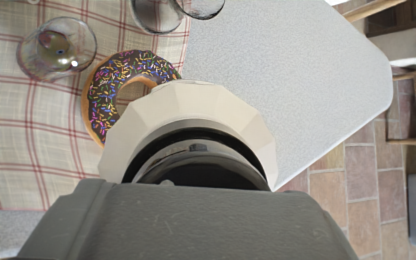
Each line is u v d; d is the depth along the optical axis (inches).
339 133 24.35
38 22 14.81
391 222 85.78
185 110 5.96
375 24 91.72
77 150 15.05
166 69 16.25
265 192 2.45
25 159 13.96
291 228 2.08
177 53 18.16
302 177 71.51
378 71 27.68
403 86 95.45
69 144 14.91
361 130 83.52
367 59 27.08
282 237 2.00
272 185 6.41
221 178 4.23
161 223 2.01
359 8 34.57
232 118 6.10
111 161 5.98
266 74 21.37
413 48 79.31
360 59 26.60
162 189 2.34
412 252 88.97
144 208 2.13
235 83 20.04
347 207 77.83
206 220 2.08
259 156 6.21
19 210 13.71
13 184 13.58
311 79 23.46
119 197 2.22
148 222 2.01
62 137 14.80
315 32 24.21
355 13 34.78
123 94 16.42
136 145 5.86
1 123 13.66
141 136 5.89
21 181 13.74
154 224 1.99
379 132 87.26
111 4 16.53
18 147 13.88
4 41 14.06
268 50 21.68
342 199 77.18
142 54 15.76
